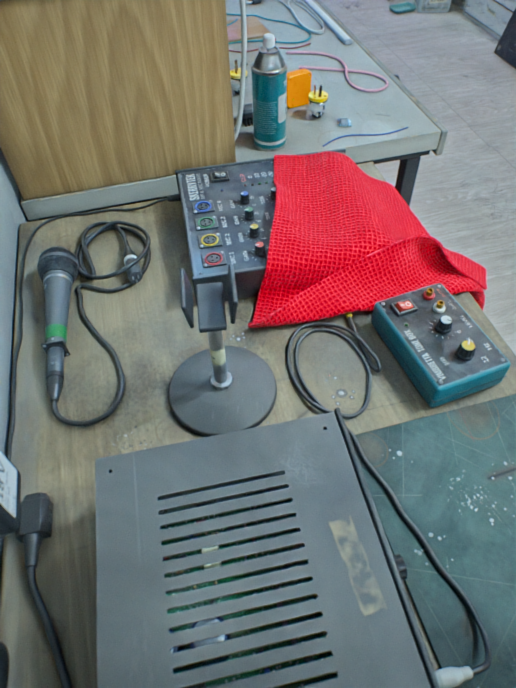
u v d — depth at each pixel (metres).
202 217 0.735
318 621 0.374
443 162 2.313
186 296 0.469
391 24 3.330
